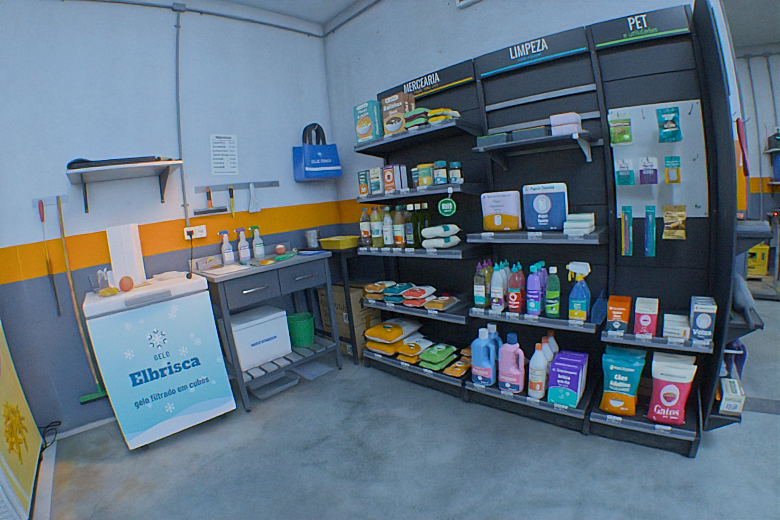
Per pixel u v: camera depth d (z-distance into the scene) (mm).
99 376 1651
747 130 2792
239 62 2262
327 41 2763
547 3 1484
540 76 1595
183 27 1915
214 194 2219
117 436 1540
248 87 2339
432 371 1930
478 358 1686
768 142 2560
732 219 853
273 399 2024
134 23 1665
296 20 2581
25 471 904
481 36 1806
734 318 892
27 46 1208
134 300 1391
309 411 1872
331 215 2973
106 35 1550
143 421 1410
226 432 1665
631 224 1343
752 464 805
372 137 2102
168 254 2001
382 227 2164
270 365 2051
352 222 2929
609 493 972
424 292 2031
